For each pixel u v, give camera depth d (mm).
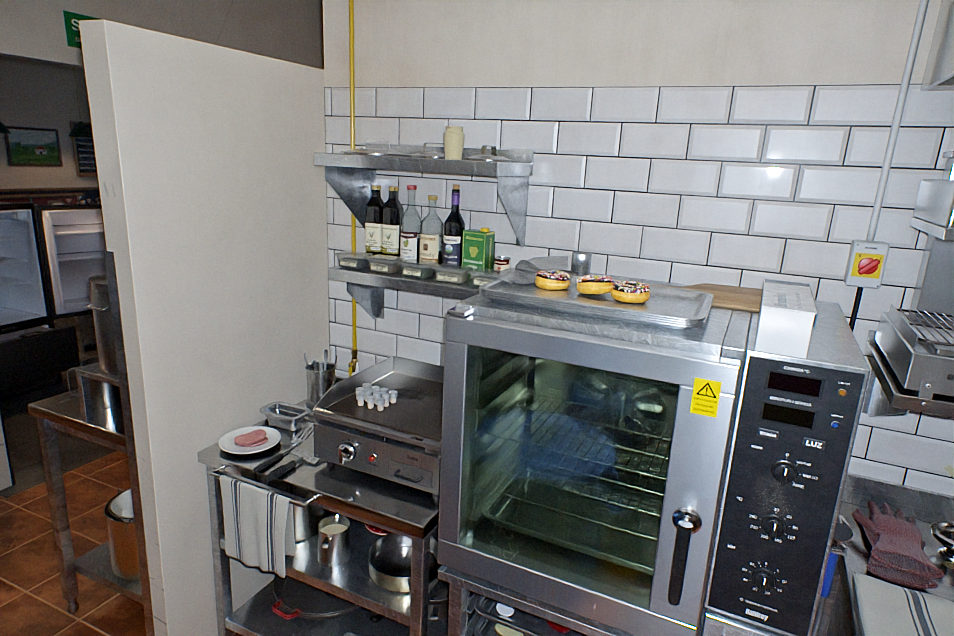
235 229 2023
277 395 2331
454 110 2092
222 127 1915
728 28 1697
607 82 1865
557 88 1929
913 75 1548
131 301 1745
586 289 1501
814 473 1190
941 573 1416
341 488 1836
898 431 1731
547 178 2003
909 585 1457
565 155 1964
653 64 1798
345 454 1855
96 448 3662
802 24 1623
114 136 1624
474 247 2082
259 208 2104
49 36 2932
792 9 1626
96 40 1574
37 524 2932
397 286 2063
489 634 1786
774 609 1283
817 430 1170
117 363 1833
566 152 1959
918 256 1618
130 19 3267
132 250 1706
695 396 1203
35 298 4409
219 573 2140
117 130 1618
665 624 1341
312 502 1830
